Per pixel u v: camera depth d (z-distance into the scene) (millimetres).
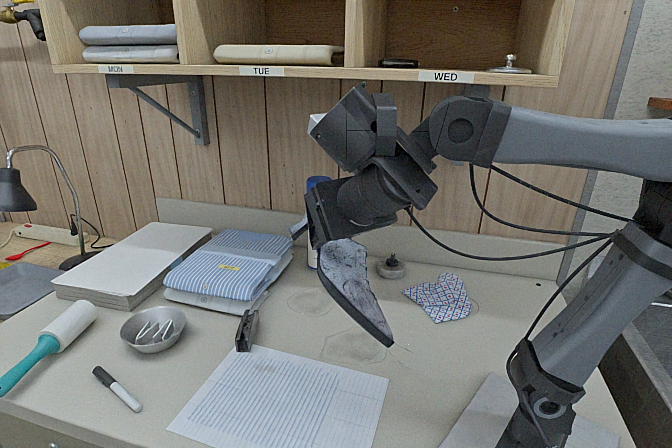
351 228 463
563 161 344
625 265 386
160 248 976
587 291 427
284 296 876
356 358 697
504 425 551
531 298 886
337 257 535
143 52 686
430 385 641
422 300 857
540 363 449
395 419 578
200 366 669
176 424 558
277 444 534
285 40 908
